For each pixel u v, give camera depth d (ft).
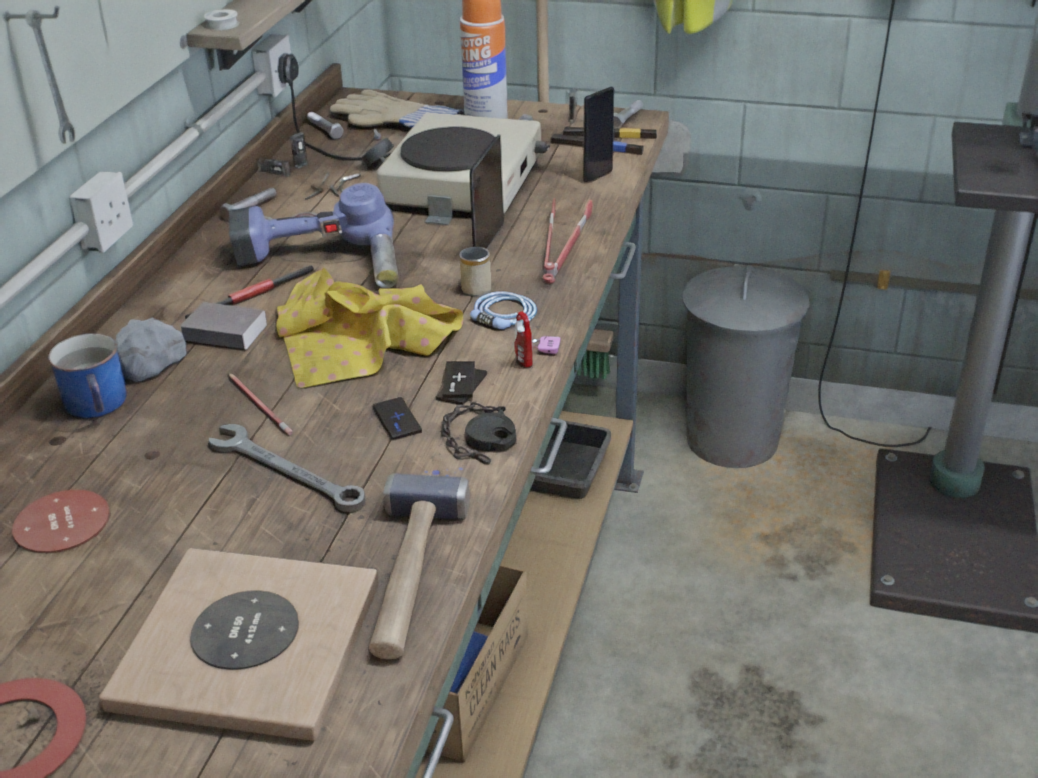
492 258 6.447
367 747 3.874
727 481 9.544
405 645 4.224
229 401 5.440
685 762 7.393
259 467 5.051
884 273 9.354
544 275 6.169
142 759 3.858
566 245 6.369
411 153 6.876
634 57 8.952
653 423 10.182
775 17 8.537
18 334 5.469
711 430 9.535
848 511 9.222
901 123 8.722
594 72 9.093
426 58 9.371
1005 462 9.648
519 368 5.595
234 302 6.100
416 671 4.127
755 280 9.241
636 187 7.091
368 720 3.962
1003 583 8.352
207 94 6.828
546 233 6.655
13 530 4.751
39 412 5.409
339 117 8.026
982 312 8.319
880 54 8.494
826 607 8.415
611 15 8.823
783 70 8.727
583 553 7.989
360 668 4.144
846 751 7.429
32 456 5.150
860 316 9.645
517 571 7.123
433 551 4.609
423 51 9.345
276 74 7.360
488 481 4.939
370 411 5.353
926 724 7.580
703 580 8.660
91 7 5.578
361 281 6.280
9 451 5.183
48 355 5.593
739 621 8.329
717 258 9.682
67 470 5.067
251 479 4.989
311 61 8.096
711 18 8.292
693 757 7.422
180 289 6.262
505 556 7.984
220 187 6.969
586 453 8.826
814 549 8.891
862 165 8.965
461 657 5.084
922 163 8.843
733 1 8.550
